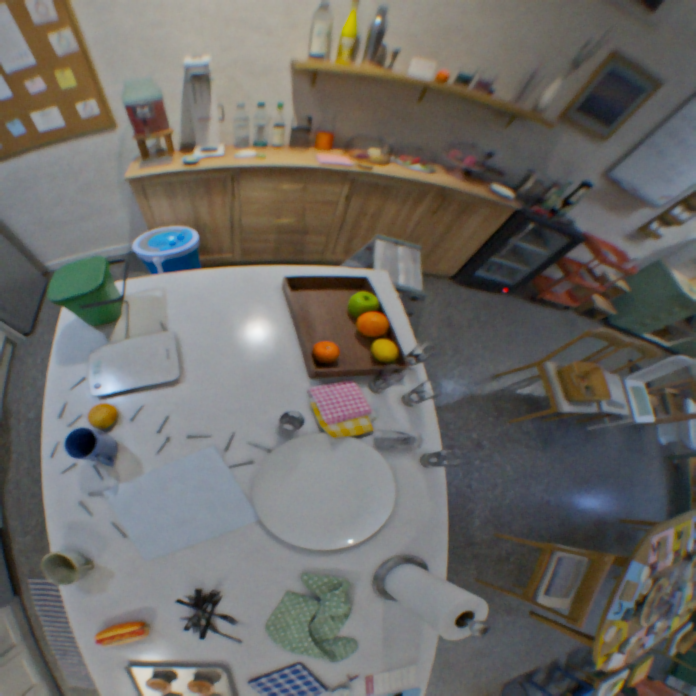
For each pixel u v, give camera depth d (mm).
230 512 588
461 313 1562
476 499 1502
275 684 561
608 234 774
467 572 1481
